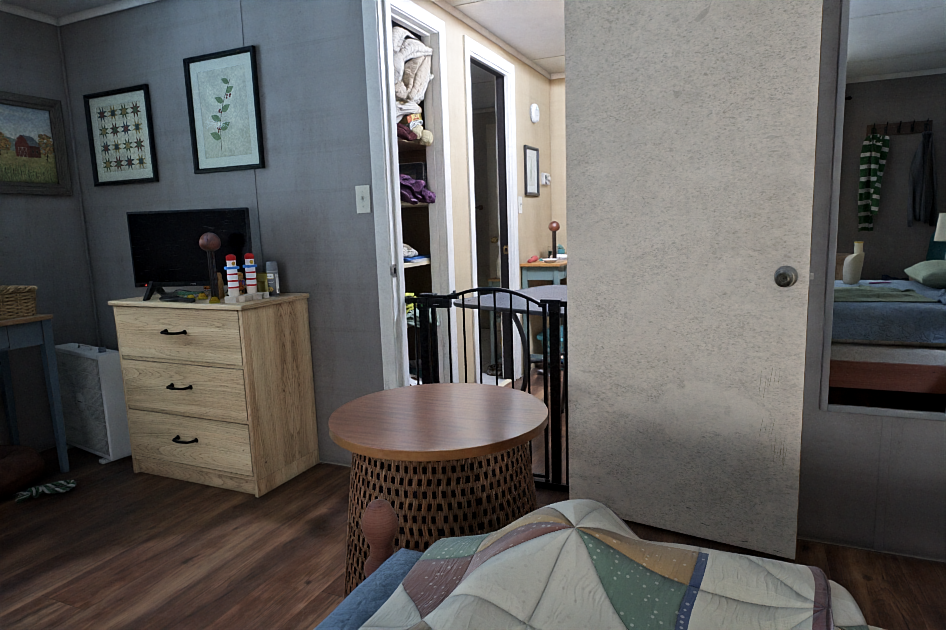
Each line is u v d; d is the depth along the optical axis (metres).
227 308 2.389
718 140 1.843
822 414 1.958
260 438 2.496
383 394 1.739
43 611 1.784
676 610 0.635
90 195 3.230
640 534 2.107
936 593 1.731
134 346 2.665
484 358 4.923
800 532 2.039
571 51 2.044
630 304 2.063
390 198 2.506
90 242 3.287
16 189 2.953
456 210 3.275
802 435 1.992
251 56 2.639
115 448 2.909
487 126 5.843
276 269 2.623
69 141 3.200
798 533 2.042
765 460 1.904
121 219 3.160
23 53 2.986
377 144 2.458
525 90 4.193
